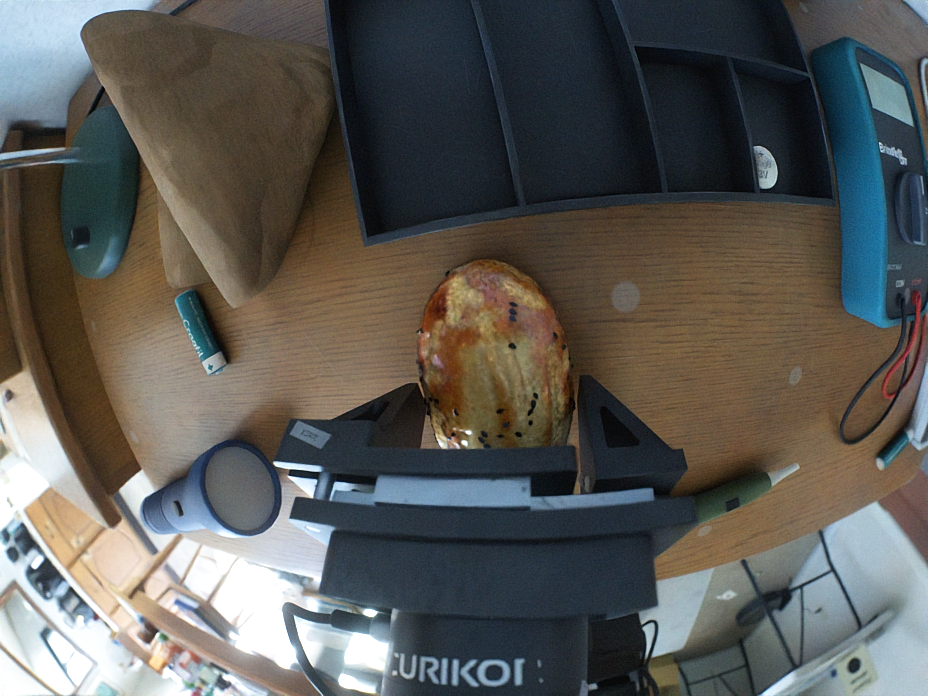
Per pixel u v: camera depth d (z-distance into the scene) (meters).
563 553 0.071
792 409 0.144
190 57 0.066
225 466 0.173
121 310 0.179
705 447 0.159
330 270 0.151
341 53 0.103
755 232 0.119
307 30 0.108
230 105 0.080
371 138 0.126
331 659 1.494
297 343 0.167
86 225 0.136
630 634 0.327
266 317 0.164
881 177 0.065
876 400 0.131
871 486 0.154
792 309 0.127
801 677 0.469
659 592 0.356
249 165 0.091
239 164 0.088
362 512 0.081
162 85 0.061
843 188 0.092
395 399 0.131
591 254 0.135
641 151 0.112
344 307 0.157
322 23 0.107
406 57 0.111
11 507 0.664
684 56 0.087
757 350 0.137
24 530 0.854
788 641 1.058
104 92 0.116
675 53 0.086
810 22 0.061
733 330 0.136
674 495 0.173
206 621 1.153
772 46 0.077
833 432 0.145
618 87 0.106
